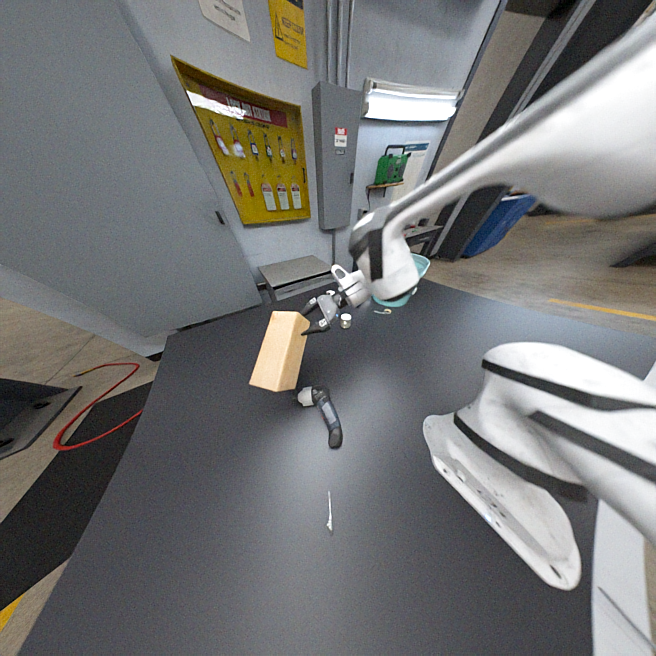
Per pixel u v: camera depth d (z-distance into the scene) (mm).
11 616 843
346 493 410
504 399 301
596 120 152
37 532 958
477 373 646
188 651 333
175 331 1535
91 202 850
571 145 158
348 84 1217
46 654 358
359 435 490
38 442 1223
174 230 987
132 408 1295
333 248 1868
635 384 244
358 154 1526
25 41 704
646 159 150
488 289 2467
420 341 777
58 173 799
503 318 894
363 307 1018
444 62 1589
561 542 353
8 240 844
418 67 1488
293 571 355
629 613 369
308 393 535
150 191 888
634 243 3248
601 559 396
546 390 255
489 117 2478
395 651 321
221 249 1140
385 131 1564
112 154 814
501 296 2308
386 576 351
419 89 1509
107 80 757
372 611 335
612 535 416
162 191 902
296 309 1022
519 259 3218
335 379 631
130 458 497
